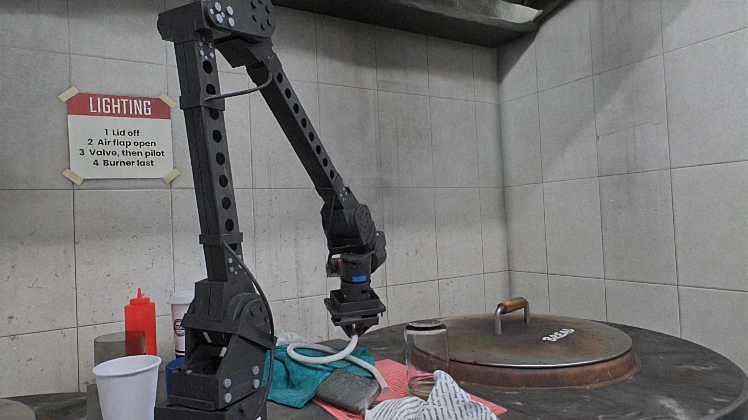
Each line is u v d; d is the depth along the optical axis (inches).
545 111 61.21
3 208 38.62
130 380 26.14
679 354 39.03
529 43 63.11
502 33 62.14
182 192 45.65
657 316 49.81
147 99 44.27
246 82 49.33
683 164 47.27
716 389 31.26
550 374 32.63
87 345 41.14
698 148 46.07
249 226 48.80
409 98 59.88
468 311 63.23
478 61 66.22
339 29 55.22
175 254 45.08
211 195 22.27
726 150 44.07
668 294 48.81
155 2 45.19
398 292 57.72
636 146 51.24
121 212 42.93
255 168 49.40
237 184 48.37
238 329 21.60
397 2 51.83
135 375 26.27
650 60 49.75
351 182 55.10
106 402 26.10
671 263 48.48
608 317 54.51
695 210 46.44
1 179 38.64
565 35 58.39
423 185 60.38
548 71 60.65
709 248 45.48
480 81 66.24
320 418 29.17
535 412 28.95
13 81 39.33
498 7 57.45
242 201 48.55
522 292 65.22
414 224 59.39
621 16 52.29
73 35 41.66
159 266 44.33
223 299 22.25
